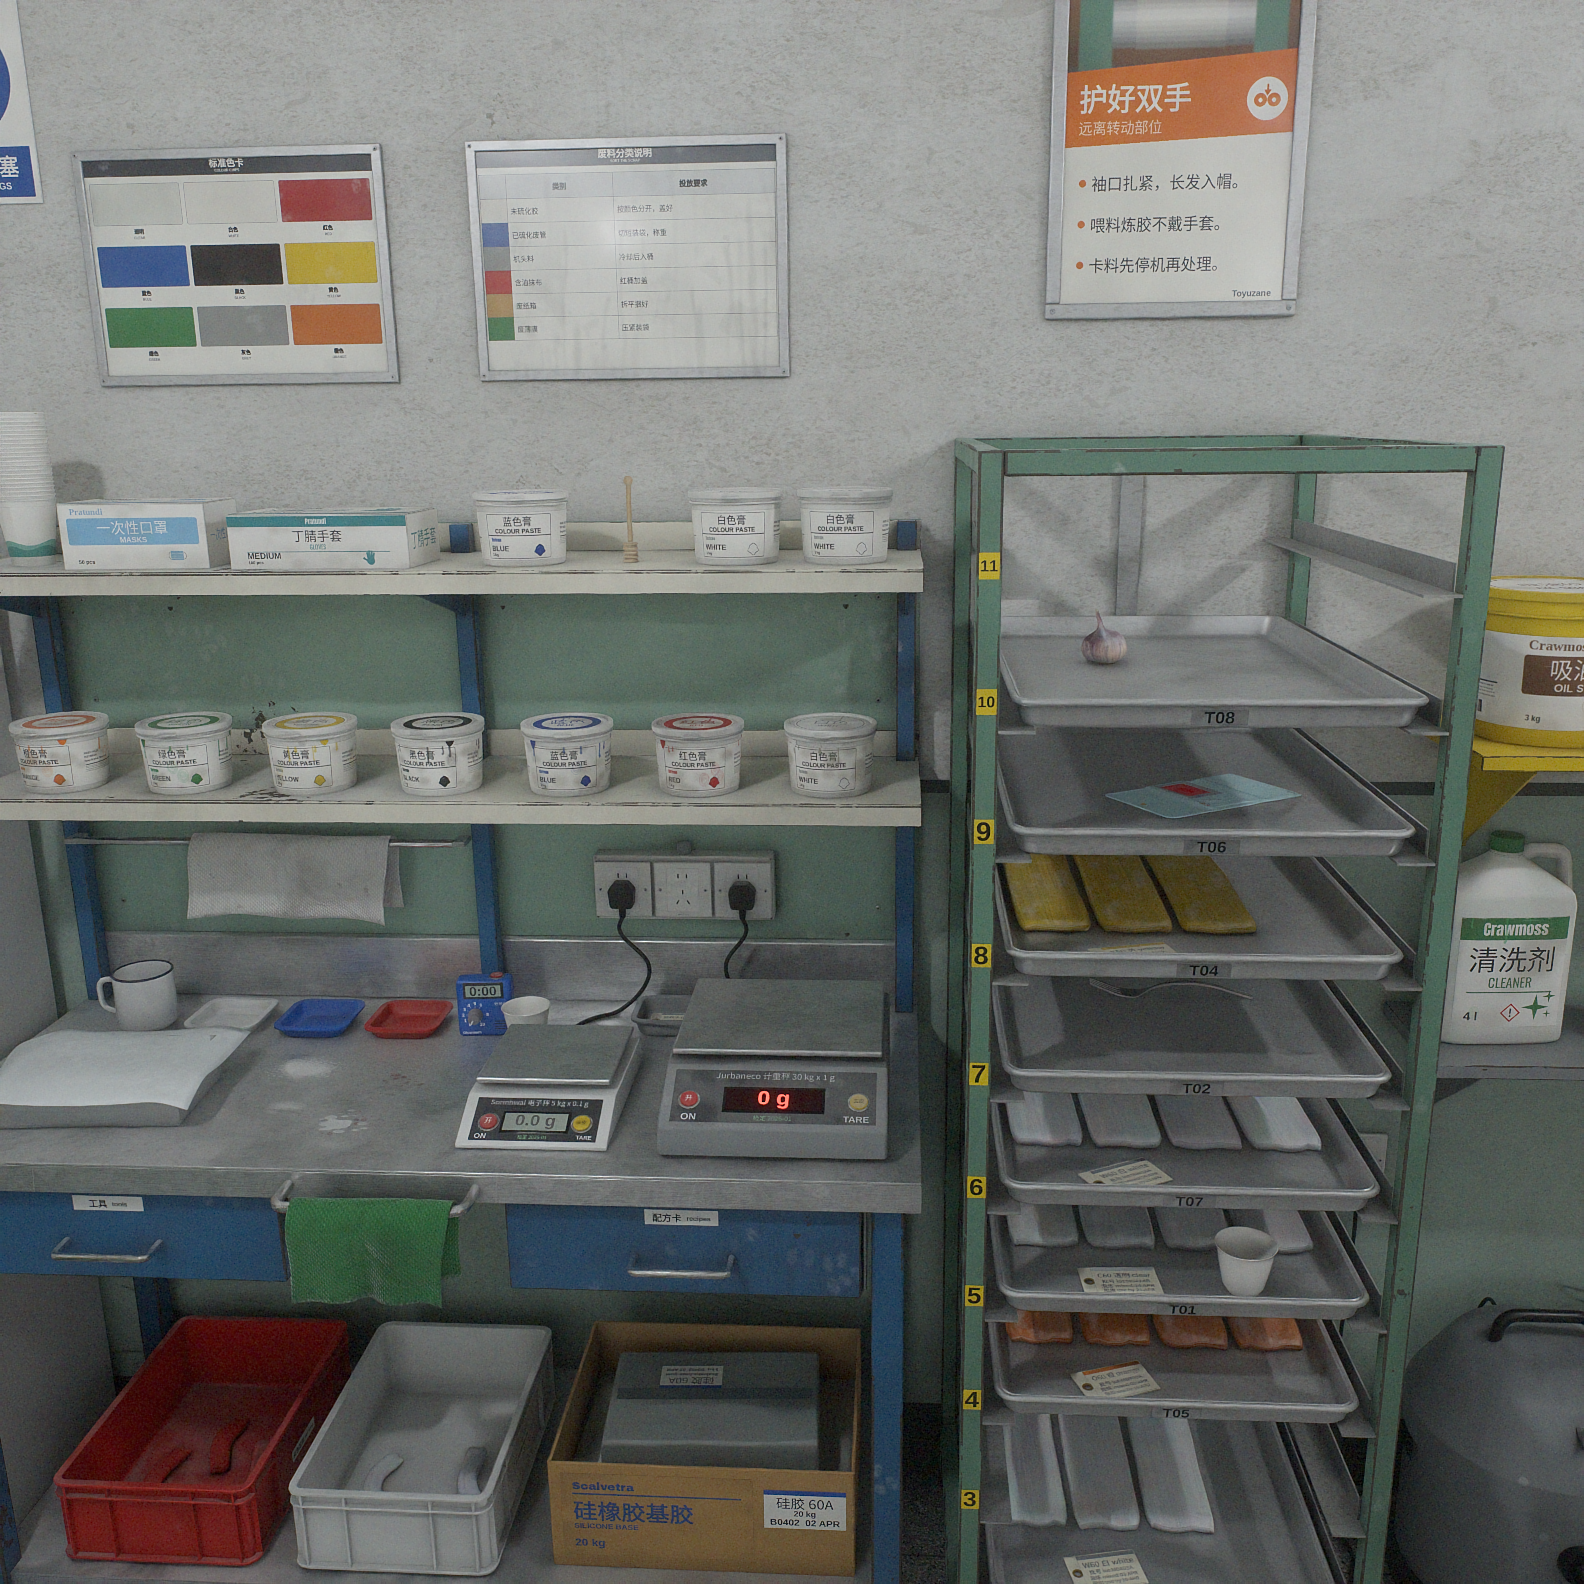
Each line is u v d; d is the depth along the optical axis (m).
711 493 1.792
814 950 2.180
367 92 1.934
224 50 1.933
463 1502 1.918
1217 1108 1.773
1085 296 1.934
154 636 2.143
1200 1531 1.833
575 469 2.043
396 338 2.013
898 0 1.864
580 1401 2.116
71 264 2.017
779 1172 1.716
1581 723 1.825
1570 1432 1.908
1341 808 1.639
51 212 2.001
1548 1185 2.222
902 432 2.000
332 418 2.047
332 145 1.946
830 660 2.085
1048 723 1.452
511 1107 1.815
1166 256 1.915
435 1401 2.289
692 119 1.916
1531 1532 1.927
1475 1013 1.997
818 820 1.855
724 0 1.877
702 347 1.984
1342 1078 1.517
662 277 1.964
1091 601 2.042
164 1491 1.956
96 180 1.981
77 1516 1.976
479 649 2.082
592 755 1.890
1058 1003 1.787
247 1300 2.430
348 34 1.917
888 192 1.923
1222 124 1.870
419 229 1.974
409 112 1.937
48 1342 2.247
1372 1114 2.211
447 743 1.887
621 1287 1.775
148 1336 2.385
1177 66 1.856
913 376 1.981
